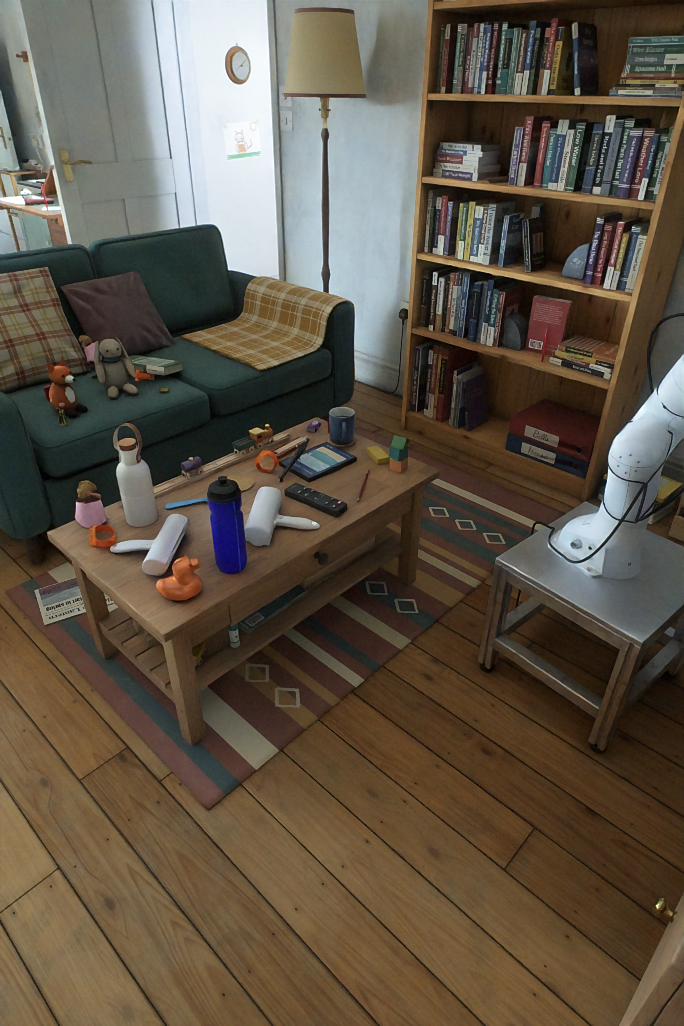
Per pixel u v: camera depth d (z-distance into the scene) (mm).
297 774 1530
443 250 2598
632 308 2133
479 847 1388
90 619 1753
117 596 1417
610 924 1262
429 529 2377
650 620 1422
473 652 1867
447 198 2491
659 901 1057
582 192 2137
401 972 1190
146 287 2732
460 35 2216
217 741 1599
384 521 1846
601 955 1217
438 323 2748
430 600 2048
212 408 2435
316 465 1875
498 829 1422
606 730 1533
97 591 1702
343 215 3217
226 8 3842
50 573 2139
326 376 2795
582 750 1594
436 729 1642
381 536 2088
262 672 1789
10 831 1406
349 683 1759
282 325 2852
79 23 3185
